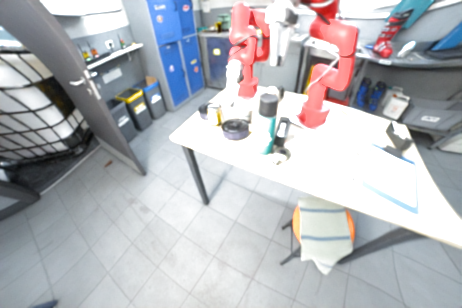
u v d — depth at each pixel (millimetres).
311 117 769
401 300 781
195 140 792
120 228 1226
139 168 1513
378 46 1404
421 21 1392
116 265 1015
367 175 577
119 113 1739
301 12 1841
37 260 1040
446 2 1302
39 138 1586
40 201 1420
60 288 913
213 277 978
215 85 2749
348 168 575
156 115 2253
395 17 1243
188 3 1796
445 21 1354
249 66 914
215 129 839
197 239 1165
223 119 894
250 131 798
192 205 1363
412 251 928
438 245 947
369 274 869
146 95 1997
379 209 480
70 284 923
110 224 1249
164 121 2252
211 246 1126
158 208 1355
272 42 419
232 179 1520
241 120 799
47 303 840
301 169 633
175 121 2227
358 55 1419
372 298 789
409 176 548
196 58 2351
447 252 923
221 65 2426
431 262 888
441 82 1558
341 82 563
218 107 765
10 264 1047
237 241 1141
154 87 2036
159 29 1622
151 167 1682
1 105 1303
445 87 1568
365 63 1444
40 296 901
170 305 852
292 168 640
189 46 2141
